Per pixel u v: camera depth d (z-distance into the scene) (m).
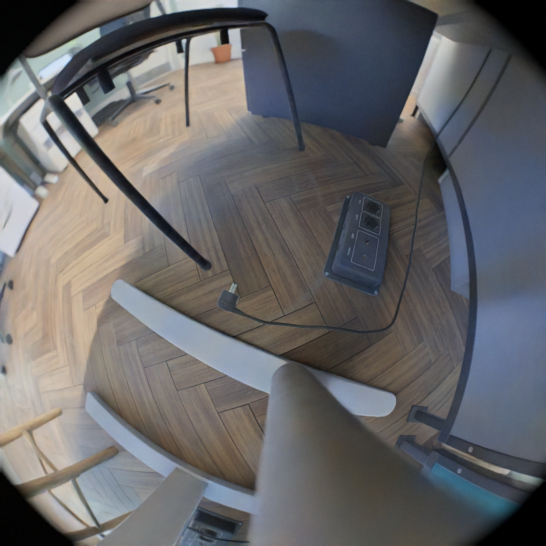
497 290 0.197
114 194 0.511
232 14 0.094
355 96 0.412
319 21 0.193
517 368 0.100
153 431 0.281
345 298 0.390
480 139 0.232
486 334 0.197
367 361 0.345
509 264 0.174
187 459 0.262
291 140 0.573
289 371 0.230
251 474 0.258
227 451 0.279
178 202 0.479
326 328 0.364
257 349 0.314
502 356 0.141
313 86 0.430
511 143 0.124
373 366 0.341
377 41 0.199
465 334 0.349
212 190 0.489
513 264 0.163
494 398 0.119
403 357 0.344
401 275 0.407
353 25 0.175
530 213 0.117
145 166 0.552
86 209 0.499
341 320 0.375
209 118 0.657
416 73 0.236
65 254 0.433
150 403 0.306
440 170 0.572
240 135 0.588
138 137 0.653
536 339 0.082
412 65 0.219
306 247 0.429
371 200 0.424
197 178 0.510
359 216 0.406
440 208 0.489
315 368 0.328
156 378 0.328
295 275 0.407
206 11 0.071
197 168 0.526
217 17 0.088
